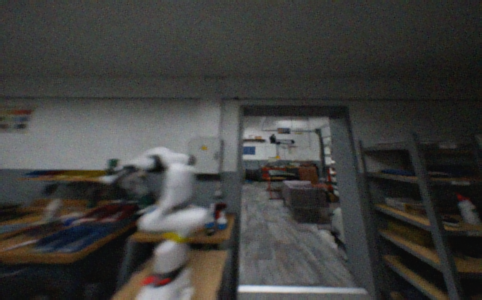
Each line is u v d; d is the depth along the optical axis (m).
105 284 0.907
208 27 0.853
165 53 1.075
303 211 2.497
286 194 2.479
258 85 1.366
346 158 1.247
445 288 0.707
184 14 0.776
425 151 1.063
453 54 1.052
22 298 0.814
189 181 0.509
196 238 0.742
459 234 0.677
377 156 1.183
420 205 0.914
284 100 1.323
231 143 1.222
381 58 1.103
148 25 0.845
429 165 1.157
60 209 1.013
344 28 0.850
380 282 0.966
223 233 0.792
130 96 1.346
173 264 0.440
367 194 1.109
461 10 0.740
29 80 1.401
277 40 0.943
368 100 1.316
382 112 1.284
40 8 0.753
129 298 0.439
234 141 1.226
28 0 0.714
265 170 5.457
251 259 1.319
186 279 0.465
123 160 1.192
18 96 1.320
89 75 1.384
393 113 1.281
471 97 1.315
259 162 6.056
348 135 1.227
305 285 1.058
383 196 1.104
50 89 1.373
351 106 1.302
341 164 1.313
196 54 1.082
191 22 0.823
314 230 1.853
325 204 2.170
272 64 1.189
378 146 1.090
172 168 0.506
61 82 1.392
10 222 0.813
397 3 0.709
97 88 1.372
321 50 1.027
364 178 1.139
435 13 0.756
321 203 2.175
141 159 0.602
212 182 1.141
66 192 1.130
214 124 1.210
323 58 1.110
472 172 0.865
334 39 0.930
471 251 0.755
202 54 1.081
